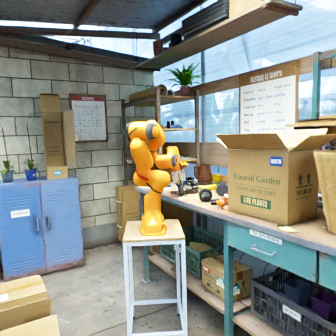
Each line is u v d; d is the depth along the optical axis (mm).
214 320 2222
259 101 2483
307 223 1500
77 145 3558
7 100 3154
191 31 2558
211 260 2214
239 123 2702
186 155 3487
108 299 2556
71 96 3465
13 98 3180
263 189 1566
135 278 2919
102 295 2624
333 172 1259
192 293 2610
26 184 2874
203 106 3178
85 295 2632
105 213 3808
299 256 1337
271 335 1677
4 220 2806
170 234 1878
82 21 3021
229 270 1801
